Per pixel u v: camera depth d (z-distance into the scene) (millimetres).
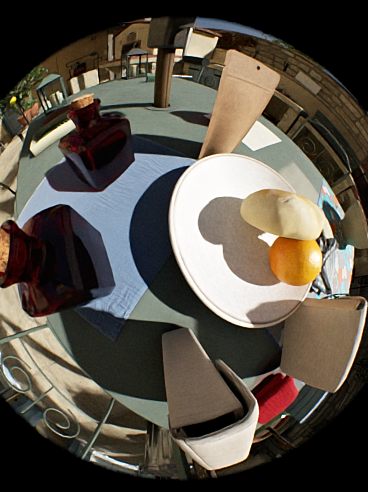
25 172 166
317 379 58
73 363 625
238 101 100
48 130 189
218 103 104
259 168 175
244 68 51
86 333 130
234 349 148
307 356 94
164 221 174
